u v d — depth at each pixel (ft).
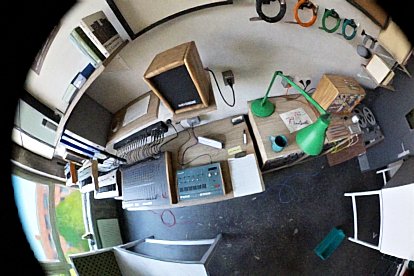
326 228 4.046
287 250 4.132
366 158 3.815
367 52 0.704
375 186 3.786
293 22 0.894
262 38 1.379
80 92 0.613
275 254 4.173
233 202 5.176
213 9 0.826
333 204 4.316
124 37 0.750
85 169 2.634
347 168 4.619
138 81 1.638
